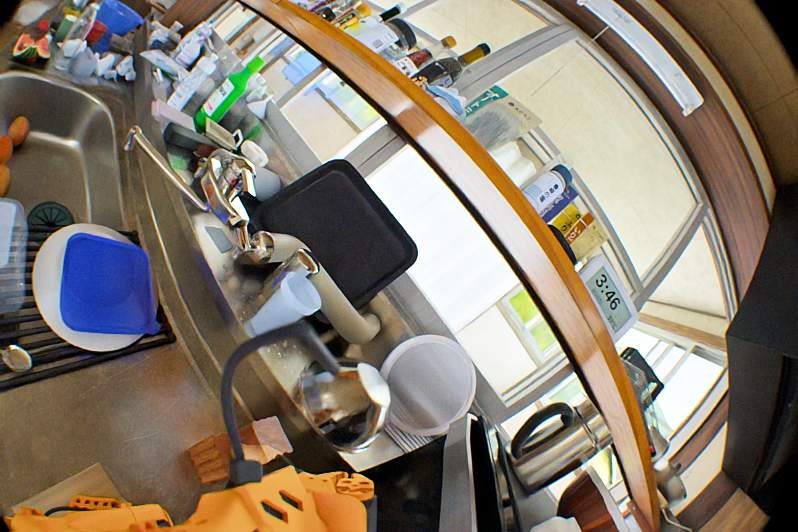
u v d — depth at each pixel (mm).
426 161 588
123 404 186
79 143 331
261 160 407
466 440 201
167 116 407
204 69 443
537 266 414
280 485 79
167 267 383
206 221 407
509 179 348
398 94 403
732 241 338
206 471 206
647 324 1219
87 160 366
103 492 84
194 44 641
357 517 85
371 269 600
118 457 135
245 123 667
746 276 293
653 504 255
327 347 506
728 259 377
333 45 439
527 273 506
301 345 440
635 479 361
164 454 194
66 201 295
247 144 386
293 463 348
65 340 142
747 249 268
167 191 388
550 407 202
